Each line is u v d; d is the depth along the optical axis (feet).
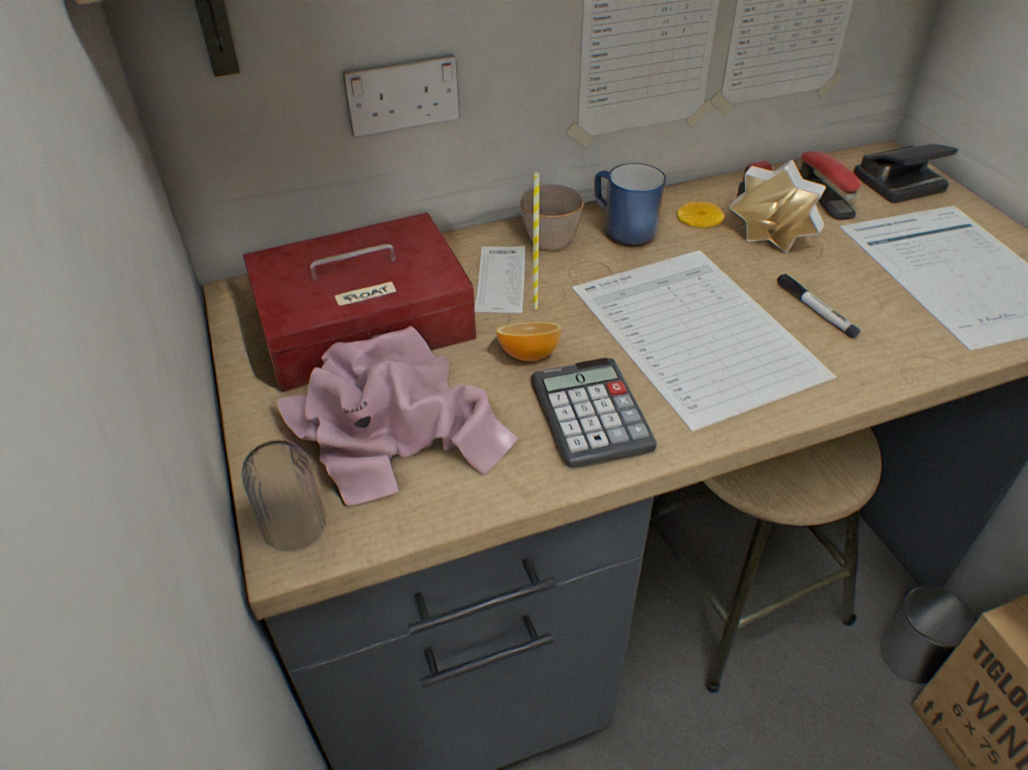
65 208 1.529
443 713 3.601
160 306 2.383
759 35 3.838
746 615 4.554
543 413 3.036
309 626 2.775
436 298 3.127
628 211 3.678
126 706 1.124
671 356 3.257
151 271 2.383
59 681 0.914
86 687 0.993
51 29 1.810
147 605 1.378
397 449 2.903
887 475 5.325
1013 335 3.334
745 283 3.614
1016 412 4.196
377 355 3.090
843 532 5.616
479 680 3.509
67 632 0.980
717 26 3.730
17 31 1.493
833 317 3.372
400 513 2.703
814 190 3.539
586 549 3.092
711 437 2.939
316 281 3.185
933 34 4.176
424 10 3.211
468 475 2.821
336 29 3.139
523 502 2.732
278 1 2.997
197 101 3.131
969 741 4.281
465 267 3.721
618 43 3.606
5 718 0.761
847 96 4.289
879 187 4.139
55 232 1.412
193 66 3.040
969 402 4.490
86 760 0.929
